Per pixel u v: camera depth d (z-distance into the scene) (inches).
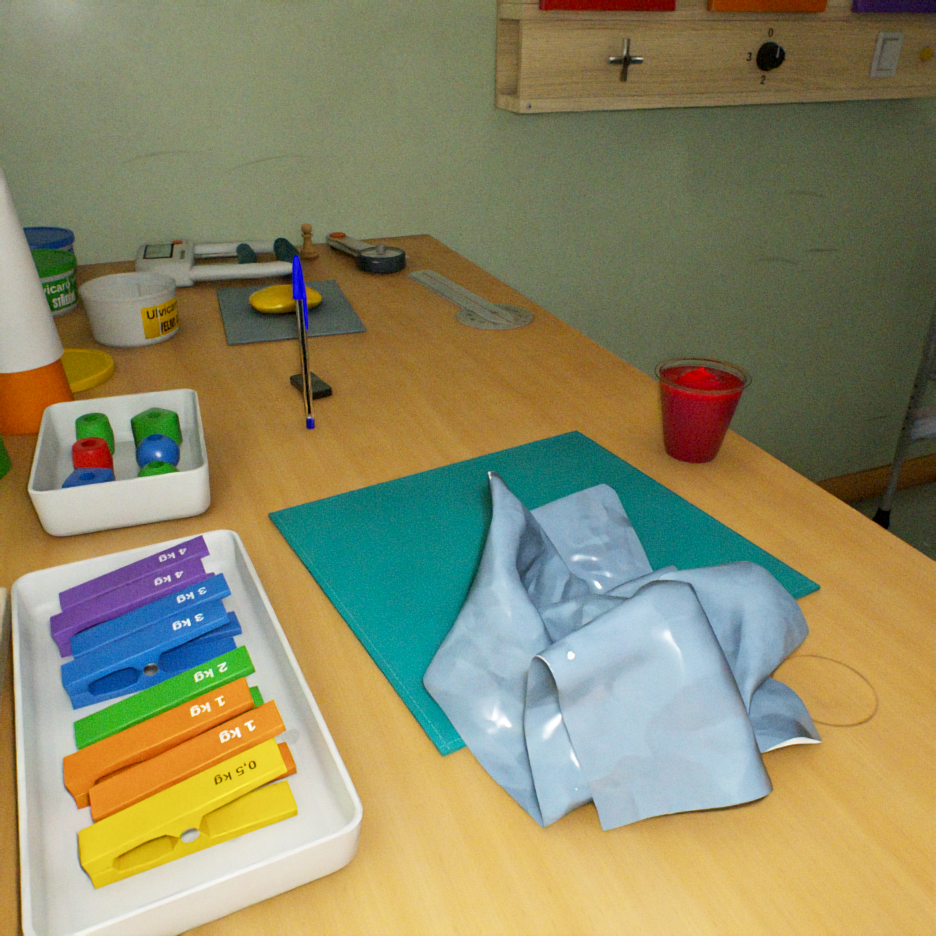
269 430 28.95
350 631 19.85
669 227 60.26
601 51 48.86
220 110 45.75
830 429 76.65
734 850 14.86
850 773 16.37
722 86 52.90
